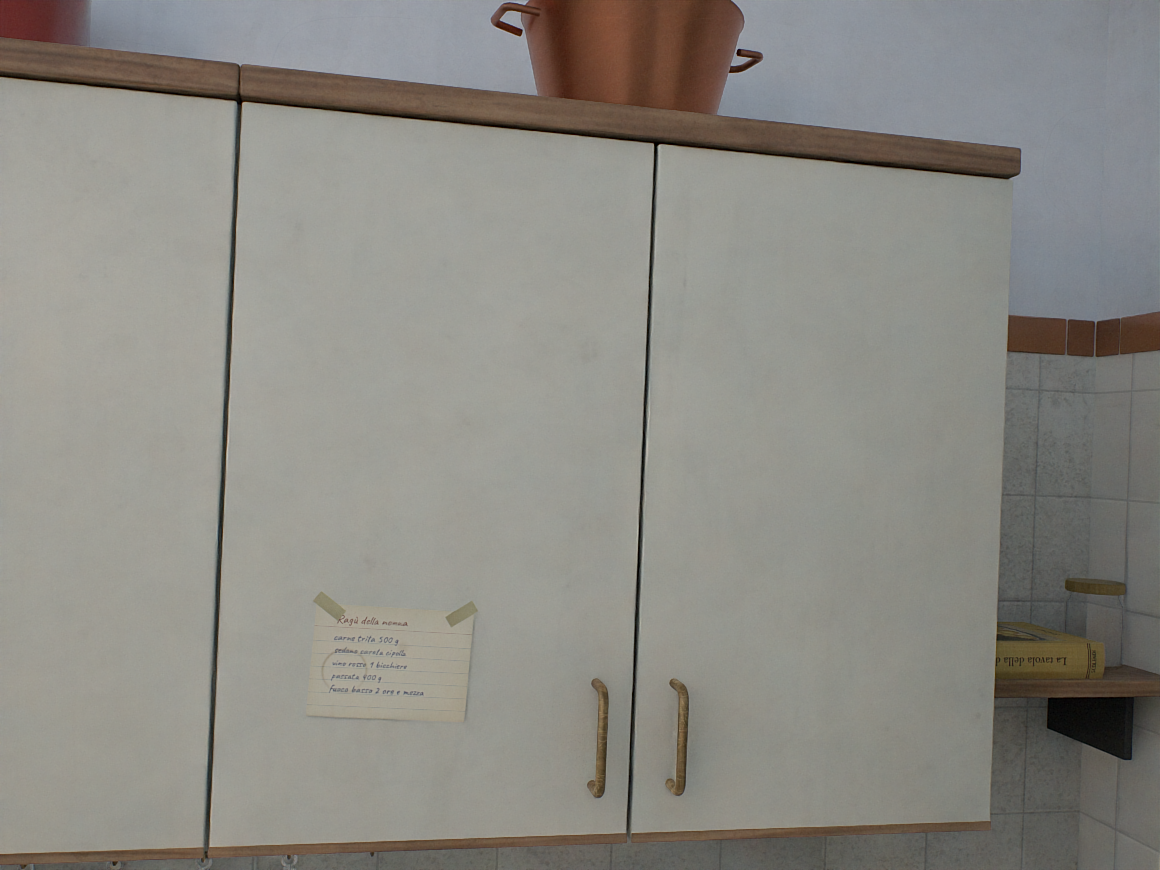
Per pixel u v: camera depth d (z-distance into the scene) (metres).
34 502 0.966
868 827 1.129
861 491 1.129
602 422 1.073
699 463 1.093
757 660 1.106
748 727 1.104
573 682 1.066
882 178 1.134
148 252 0.986
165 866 1.306
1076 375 1.560
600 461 1.072
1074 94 1.560
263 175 1.007
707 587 1.095
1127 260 1.512
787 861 1.469
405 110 1.024
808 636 1.117
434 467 1.039
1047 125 1.551
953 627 1.151
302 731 1.013
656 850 1.431
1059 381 1.554
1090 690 1.338
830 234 1.122
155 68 0.978
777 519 1.110
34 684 0.966
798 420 1.115
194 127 0.994
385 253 1.029
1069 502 1.558
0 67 0.952
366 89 1.016
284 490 1.010
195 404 0.994
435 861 1.372
